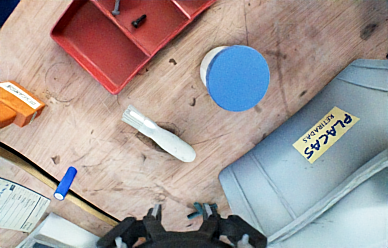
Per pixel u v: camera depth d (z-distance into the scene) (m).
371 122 0.194
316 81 0.291
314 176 0.207
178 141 0.276
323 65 0.279
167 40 0.205
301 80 0.285
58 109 0.241
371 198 0.331
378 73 0.231
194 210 0.375
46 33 0.194
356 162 0.178
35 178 0.284
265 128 0.314
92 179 0.303
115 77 0.236
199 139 0.301
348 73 0.272
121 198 0.331
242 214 0.242
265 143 0.309
